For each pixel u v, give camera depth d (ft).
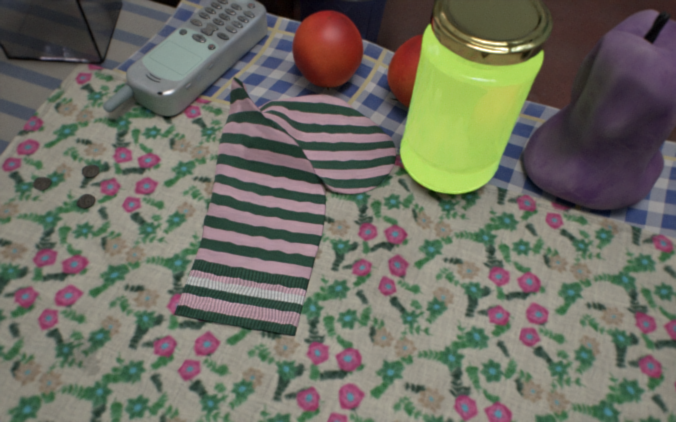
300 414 1.141
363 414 1.145
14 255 1.294
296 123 1.479
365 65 1.619
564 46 4.154
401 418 1.143
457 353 1.212
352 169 1.431
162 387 1.161
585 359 1.215
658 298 1.289
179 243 1.323
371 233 1.336
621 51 1.128
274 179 1.402
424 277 1.297
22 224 1.334
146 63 1.483
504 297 1.279
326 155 1.450
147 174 1.413
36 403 1.140
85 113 1.500
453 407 1.157
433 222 1.368
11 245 1.306
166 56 1.499
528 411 1.158
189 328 1.223
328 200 1.393
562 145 1.357
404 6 4.320
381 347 1.211
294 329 1.222
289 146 1.372
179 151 1.451
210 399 1.151
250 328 1.226
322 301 1.261
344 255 1.318
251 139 1.380
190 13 1.700
